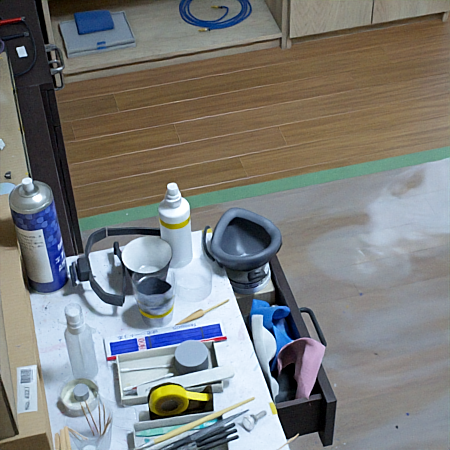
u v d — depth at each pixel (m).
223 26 3.198
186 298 1.530
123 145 2.893
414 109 2.987
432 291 2.465
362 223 2.642
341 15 3.169
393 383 2.267
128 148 2.883
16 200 1.428
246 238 1.626
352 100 3.025
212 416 1.341
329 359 2.320
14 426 1.229
